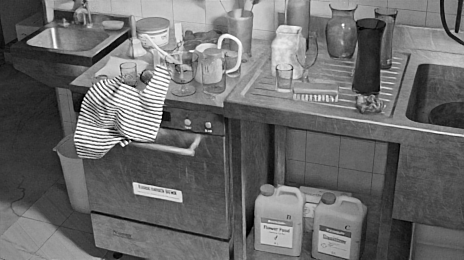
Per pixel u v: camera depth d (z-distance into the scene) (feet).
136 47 8.588
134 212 8.523
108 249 9.024
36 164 11.597
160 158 7.977
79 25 9.754
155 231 8.569
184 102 7.467
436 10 8.121
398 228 8.830
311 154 9.647
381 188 9.514
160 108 7.541
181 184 8.051
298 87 7.140
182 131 7.692
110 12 9.695
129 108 7.560
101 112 7.676
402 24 8.333
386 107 7.030
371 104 6.887
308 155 9.672
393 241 8.591
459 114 7.557
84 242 9.683
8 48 15.209
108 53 9.107
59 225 10.047
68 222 10.110
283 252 8.358
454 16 8.079
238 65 7.855
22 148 12.089
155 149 7.685
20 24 15.106
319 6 8.605
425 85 8.128
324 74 7.777
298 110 6.941
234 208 7.878
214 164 7.750
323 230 8.044
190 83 7.869
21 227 9.997
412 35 8.317
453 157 6.602
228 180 7.890
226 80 7.929
